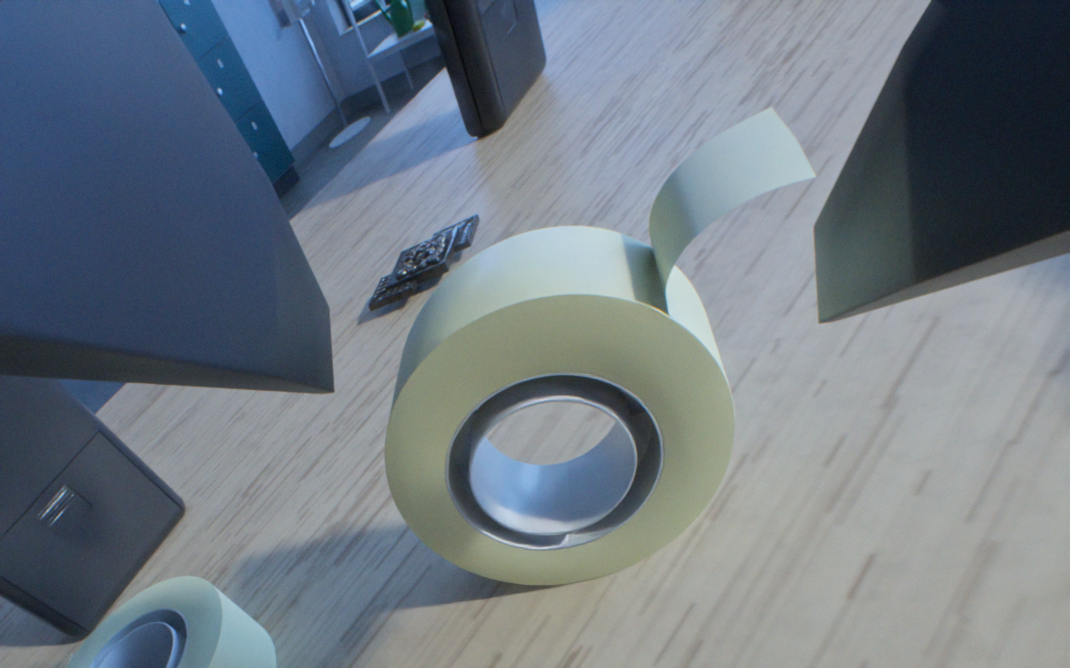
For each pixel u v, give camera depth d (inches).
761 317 5.23
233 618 5.27
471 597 4.98
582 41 11.64
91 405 32.71
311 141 199.26
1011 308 4.16
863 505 3.87
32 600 6.88
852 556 3.72
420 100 14.87
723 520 4.28
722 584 4.01
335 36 186.77
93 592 7.37
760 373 4.88
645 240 6.75
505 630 4.63
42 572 6.88
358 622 5.44
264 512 7.29
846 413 4.30
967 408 3.91
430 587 5.27
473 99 10.69
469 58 10.19
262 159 174.83
